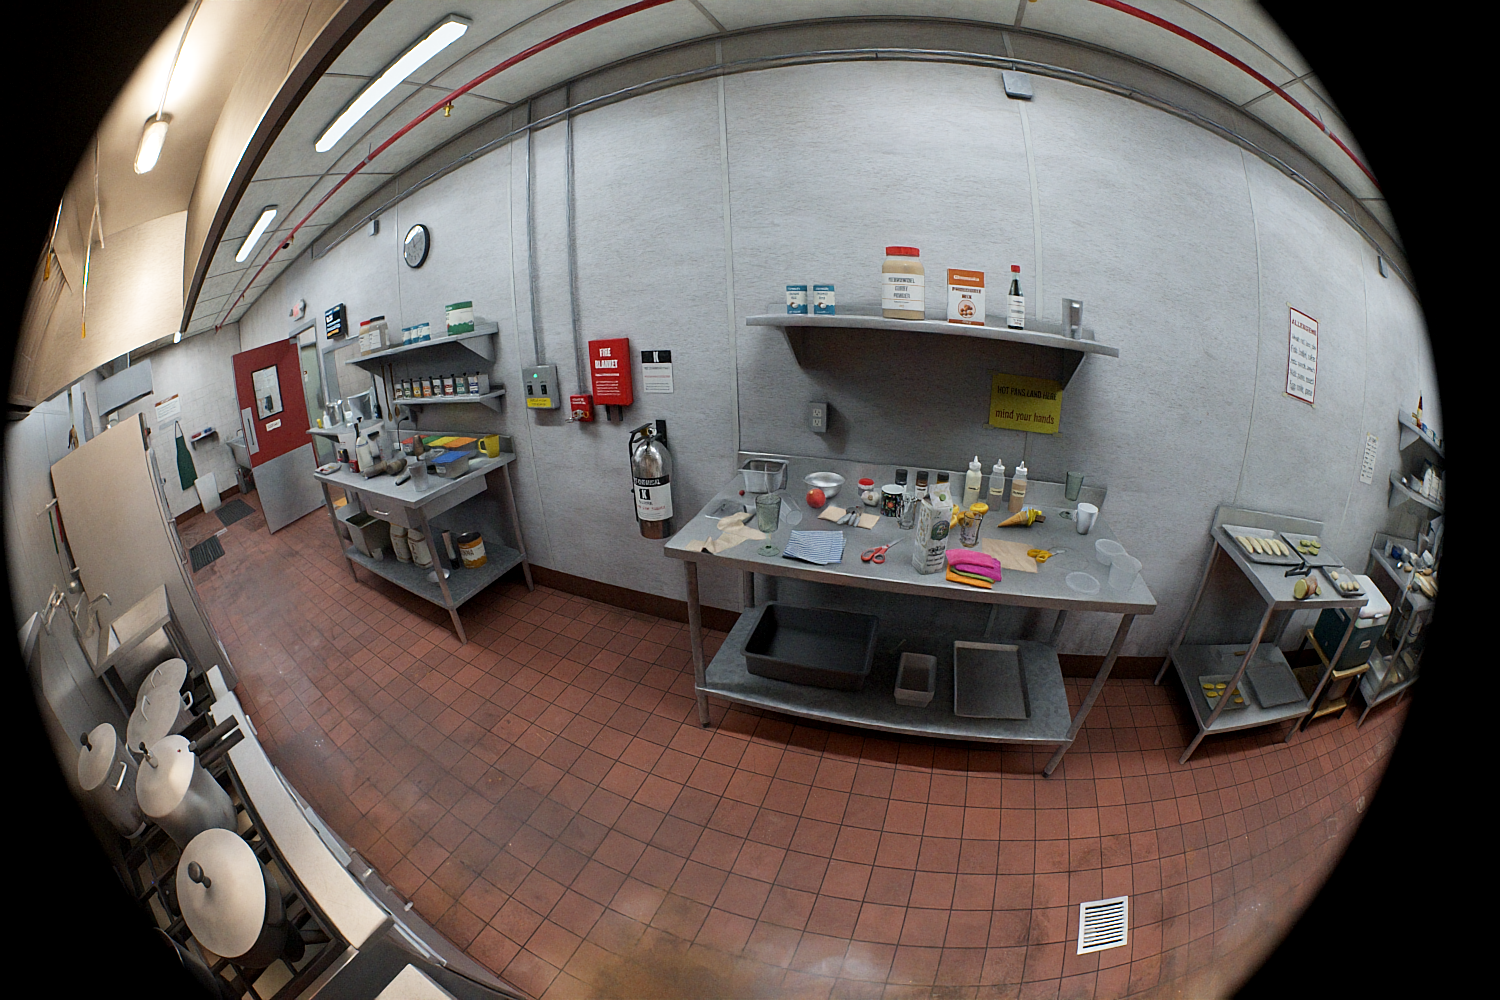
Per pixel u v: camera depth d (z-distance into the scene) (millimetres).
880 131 1402
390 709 1828
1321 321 663
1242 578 1274
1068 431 1539
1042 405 1551
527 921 985
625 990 789
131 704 630
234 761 500
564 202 1977
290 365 3692
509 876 1146
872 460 1907
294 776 1248
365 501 2276
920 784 1501
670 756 1749
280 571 2969
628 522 2497
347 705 1782
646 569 2567
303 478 4060
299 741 1454
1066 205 1229
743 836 1381
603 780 1619
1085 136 1063
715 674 1877
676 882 1201
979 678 1685
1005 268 1434
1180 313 1151
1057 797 1256
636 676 2210
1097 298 1312
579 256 2057
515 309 2297
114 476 763
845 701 1684
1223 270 964
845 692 1729
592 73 1640
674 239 1870
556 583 2909
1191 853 683
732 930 1021
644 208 1860
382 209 2457
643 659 2328
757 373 1960
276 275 3390
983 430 1686
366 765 1467
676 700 2057
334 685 1894
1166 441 1348
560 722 1905
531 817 1412
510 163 1989
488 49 1179
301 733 1508
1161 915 528
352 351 5957
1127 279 1223
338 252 2820
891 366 1745
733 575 2365
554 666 2261
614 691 2109
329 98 992
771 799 1531
